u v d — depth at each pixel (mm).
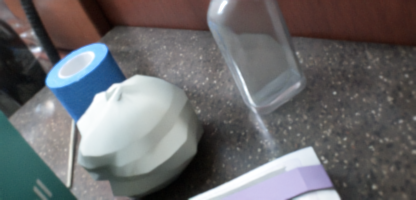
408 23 287
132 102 265
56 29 611
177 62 404
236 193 222
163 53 428
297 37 357
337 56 318
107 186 310
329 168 245
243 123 303
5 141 249
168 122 265
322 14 329
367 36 317
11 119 455
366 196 221
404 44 300
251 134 292
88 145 262
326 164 248
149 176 266
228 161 281
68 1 528
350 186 230
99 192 308
